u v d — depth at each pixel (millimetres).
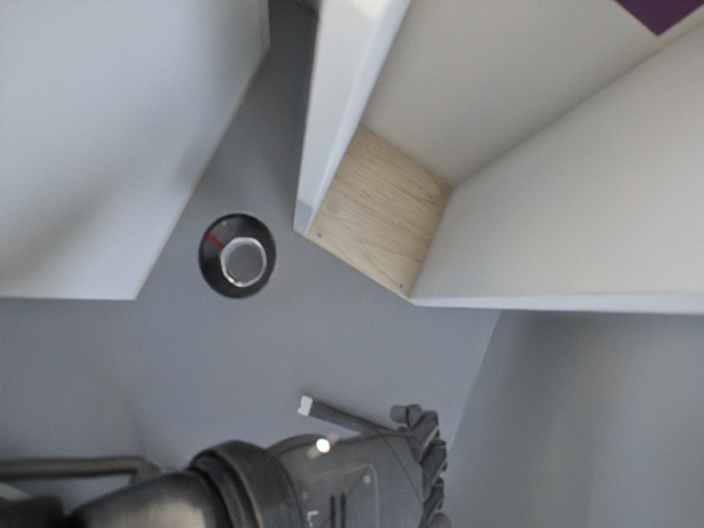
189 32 191
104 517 112
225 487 134
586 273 138
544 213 182
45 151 136
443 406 331
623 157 147
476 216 261
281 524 133
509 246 199
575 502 423
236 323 298
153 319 285
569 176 176
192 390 287
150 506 117
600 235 140
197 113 242
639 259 119
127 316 281
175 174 252
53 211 155
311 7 335
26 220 143
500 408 610
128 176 197
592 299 134
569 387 501
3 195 127
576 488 429
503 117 234
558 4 160
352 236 317
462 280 236
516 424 561
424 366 330
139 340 281
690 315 396
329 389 310
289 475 153
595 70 177
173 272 290
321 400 308
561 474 455
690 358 378
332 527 162
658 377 399
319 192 188
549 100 205
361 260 317
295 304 309
